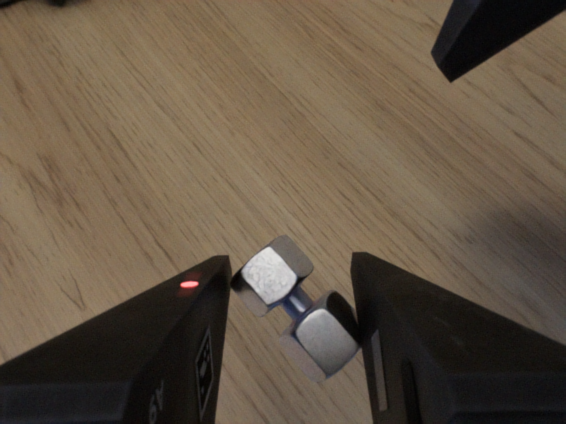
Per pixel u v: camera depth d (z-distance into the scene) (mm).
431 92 296
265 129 283
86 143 277
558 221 260
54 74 297
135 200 262
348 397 221
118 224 256
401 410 83
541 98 295
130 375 60
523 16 101
